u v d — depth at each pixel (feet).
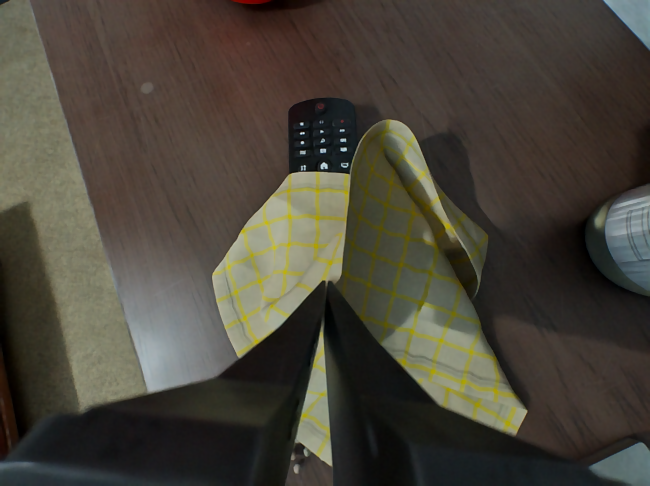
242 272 0.568
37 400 3.057
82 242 3.415
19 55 4.089
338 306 0.272
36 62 4.045
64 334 3.186
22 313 3.275
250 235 0.559
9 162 3.726
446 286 0.479
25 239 3.471
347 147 0.549
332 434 0.232
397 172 0.588
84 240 3.413
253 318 0.557
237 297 0.566
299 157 0.551
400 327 0.480
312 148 0.551
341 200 0.518
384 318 0.469
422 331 0.485
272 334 0.212
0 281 3.376
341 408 0.204
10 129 3.833
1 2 4.307
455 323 0.479
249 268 0.570
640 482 0.447
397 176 0.568
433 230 0.522
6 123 3.857
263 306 0.498
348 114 0.564
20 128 3.825
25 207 3.560
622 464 0.453
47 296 3.303
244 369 0.171
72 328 3.202
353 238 0.459
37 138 3.776
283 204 0.529
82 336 3.176
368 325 0.449
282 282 0.504
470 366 0.480
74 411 3.003
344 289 0.415
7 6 4.318
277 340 0.205
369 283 0.462
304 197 0.523
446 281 0.479
